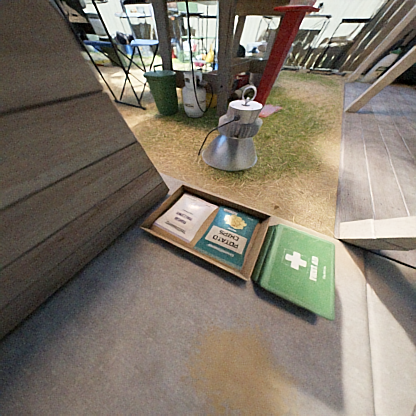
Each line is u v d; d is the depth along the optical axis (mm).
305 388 270
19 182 167
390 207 551
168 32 771
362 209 542
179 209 491
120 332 315
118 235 431
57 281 325
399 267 413
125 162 284
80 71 155
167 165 711
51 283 312
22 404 253
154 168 380
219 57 759
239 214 495
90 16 1766
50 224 230
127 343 304
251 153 649
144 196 424
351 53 2286
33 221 206
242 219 473
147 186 404
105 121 207
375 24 1982
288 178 664
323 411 253
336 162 762
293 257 355
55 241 257
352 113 1200
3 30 107
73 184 222
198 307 346
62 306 343
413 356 299
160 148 796
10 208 175
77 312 336
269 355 296
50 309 339
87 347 300
